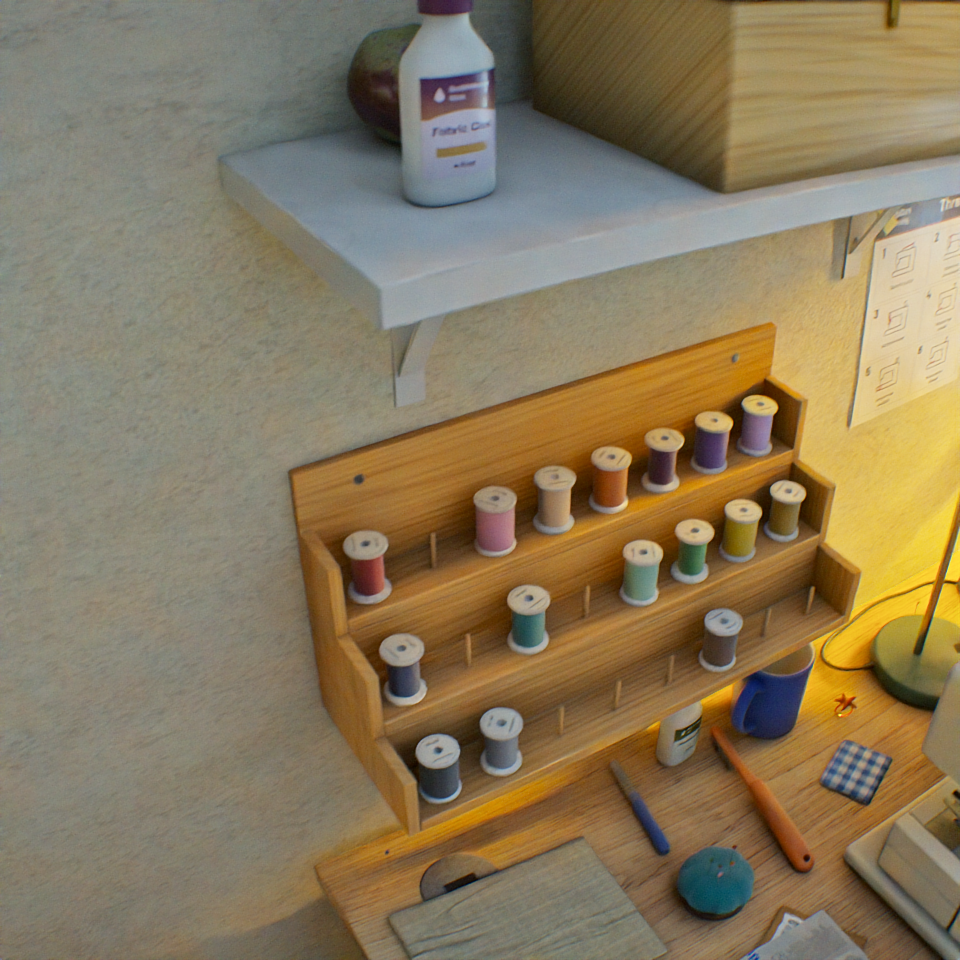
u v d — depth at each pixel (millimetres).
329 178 579
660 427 929
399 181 571
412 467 812
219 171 631
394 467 803
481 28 669
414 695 803
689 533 893
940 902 840
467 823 1015
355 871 968
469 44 499
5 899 829
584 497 906
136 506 718
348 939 1105
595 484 883
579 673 874
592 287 826
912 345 1086
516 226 514
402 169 588
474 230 511
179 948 975
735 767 1038
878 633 1187
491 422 829
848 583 943
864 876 917
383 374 769
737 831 994
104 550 721
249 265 674
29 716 754
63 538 699
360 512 808
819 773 1047
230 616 806
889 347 1065
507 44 684
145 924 933
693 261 866
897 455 1175
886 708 1116
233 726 864
